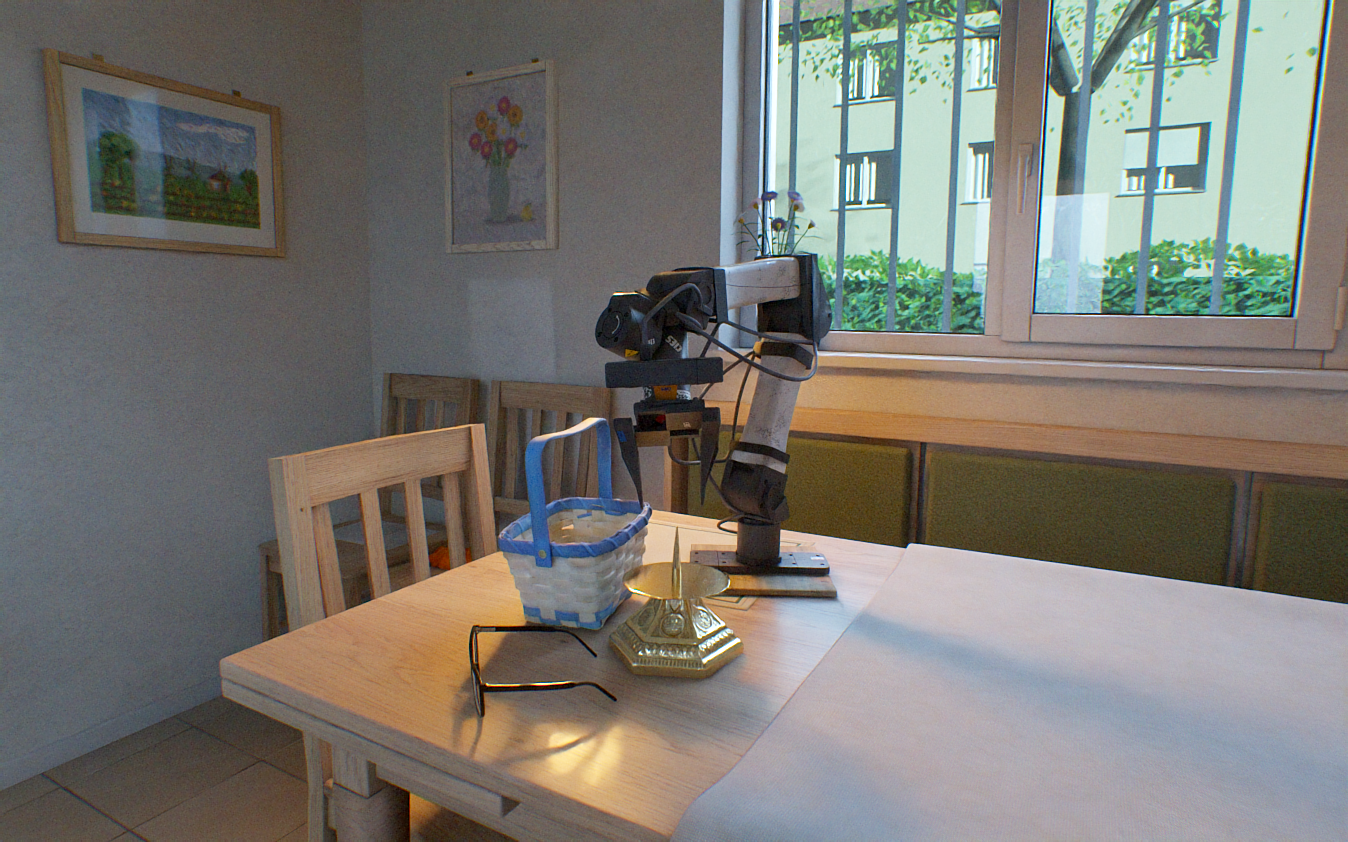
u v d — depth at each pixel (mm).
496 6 2215
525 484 2339
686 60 1936
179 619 2110
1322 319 1447
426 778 667
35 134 1750
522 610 962
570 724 696
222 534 2202
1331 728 692
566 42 2108
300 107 2323
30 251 1757
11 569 1767
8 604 1766
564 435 898
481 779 632
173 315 2042
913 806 577
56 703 1864
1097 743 664
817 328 1084
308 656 824
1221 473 1433
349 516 2587
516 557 892
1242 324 1509
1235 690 761
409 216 2471
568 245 2172
